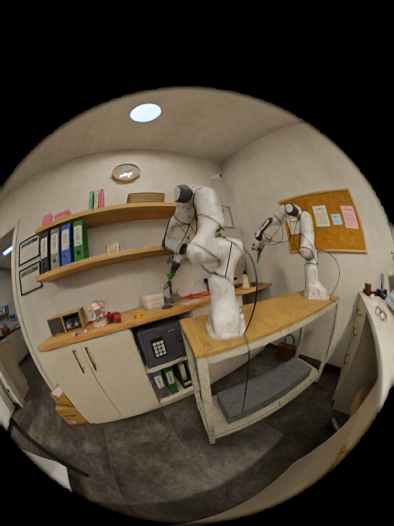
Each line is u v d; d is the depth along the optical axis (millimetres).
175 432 760
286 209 630
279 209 726
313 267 646
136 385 848
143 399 883
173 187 1126
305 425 452
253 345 454
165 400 1008
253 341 448
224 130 554
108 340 737
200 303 970
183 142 818
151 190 1037
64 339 599
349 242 458
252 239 1487
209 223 474
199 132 630
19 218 373
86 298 956
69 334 685
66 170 504
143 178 965
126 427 788
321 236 715
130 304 1141
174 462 483
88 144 377
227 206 1448
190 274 1362
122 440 643
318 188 482
